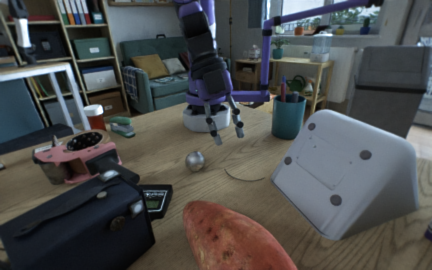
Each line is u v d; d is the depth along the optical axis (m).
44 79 2.468
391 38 2.077
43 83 2.474
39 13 2.268
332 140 0.334
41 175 0.476
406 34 2.085
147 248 0.297
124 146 0.577
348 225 0.293
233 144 0.558
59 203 0.247
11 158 0.549
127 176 0.394
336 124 0.340
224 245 0.213
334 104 2.662
